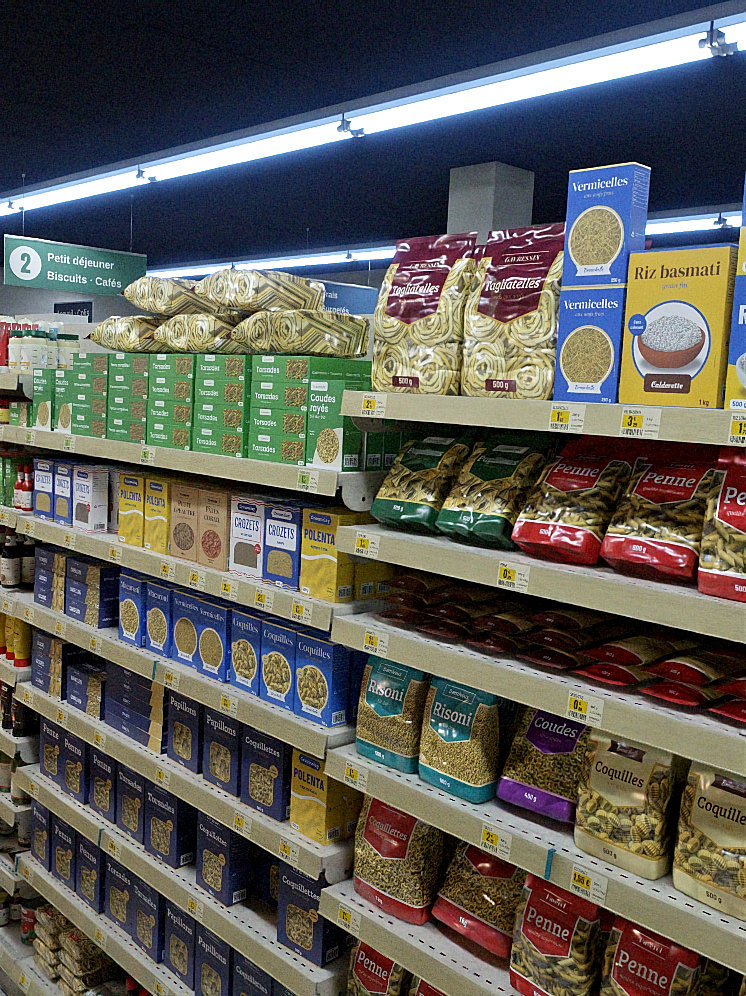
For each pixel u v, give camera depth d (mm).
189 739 2229
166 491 2232
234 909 2125
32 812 2836
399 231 6953
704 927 1278
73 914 2595
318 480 1795
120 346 2360
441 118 4038
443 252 1655
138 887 2407
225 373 2046
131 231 7573
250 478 1941
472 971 1610
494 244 1592
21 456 2950
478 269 1588
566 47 3110
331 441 1817
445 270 1627
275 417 1943
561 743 1554
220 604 2115
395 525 1765
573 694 1410
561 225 1500
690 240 6743
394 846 1756
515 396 1512
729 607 1234
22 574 2981
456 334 1604
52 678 2691
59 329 3092
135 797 2405
